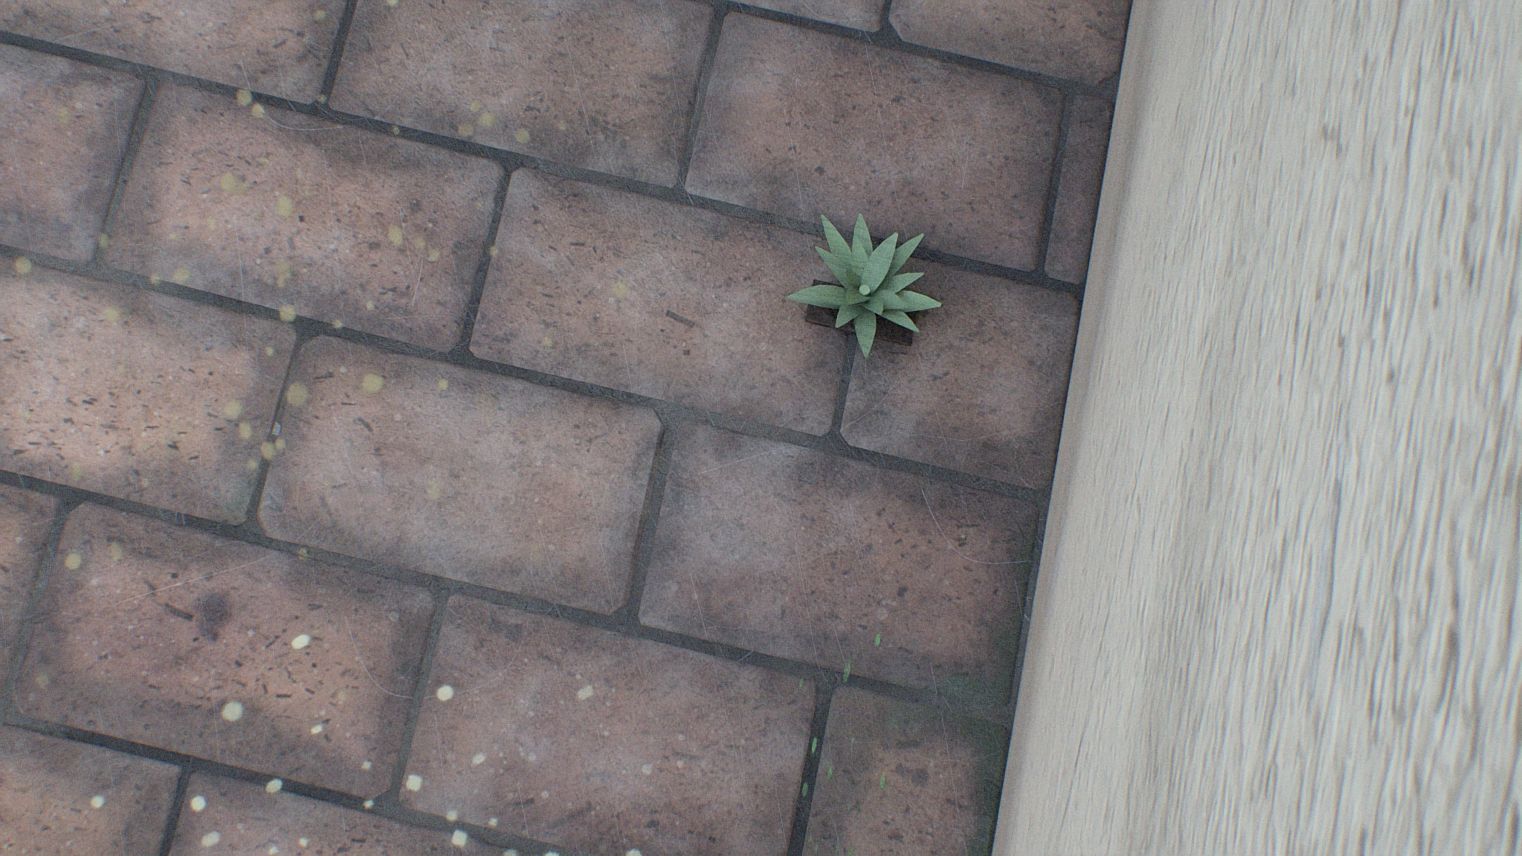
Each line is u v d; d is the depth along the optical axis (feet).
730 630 6.184
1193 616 2.441
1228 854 1.891
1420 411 1.427
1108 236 5.721
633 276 6.485
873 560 6.257
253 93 6.624
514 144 6.597
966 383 6.421
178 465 6.269
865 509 6.300
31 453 6.264
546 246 6.503
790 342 6.443
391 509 6.250
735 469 6.322
